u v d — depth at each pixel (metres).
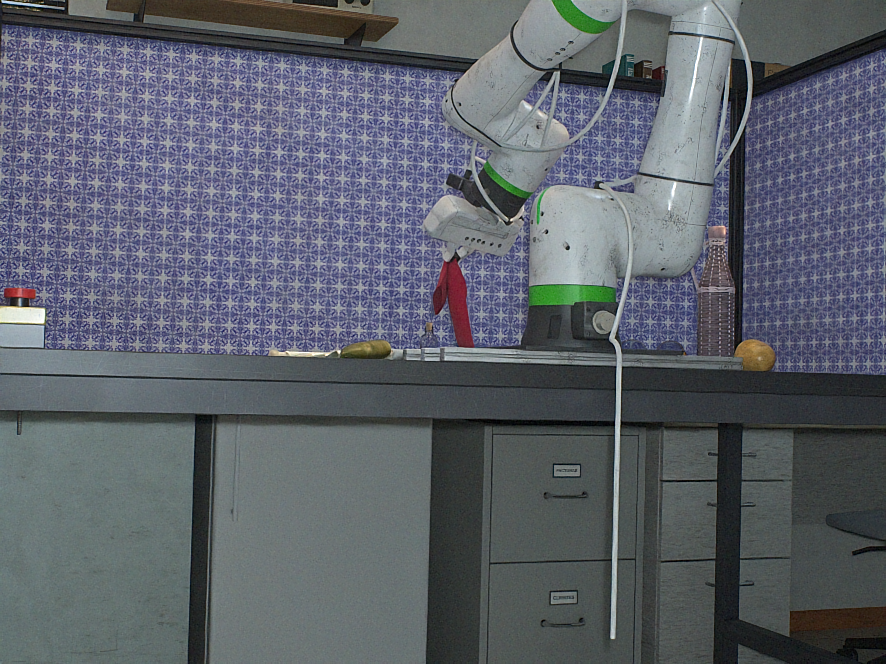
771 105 3.185
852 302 2.837
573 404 1.812
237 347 2.895
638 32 4.088
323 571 3.048
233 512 2.937
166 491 2.949
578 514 3.289
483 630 3.190
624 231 1.901
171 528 2.951
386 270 3.012
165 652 2.938
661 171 1.960
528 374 1.780
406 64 3.022
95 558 2.890
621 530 3.331
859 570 4.328
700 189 1.963
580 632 3.282
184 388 1.640
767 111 3.202
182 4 3.438
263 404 1.671
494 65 2.073
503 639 3.208
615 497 1.746
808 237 3.010
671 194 1.956
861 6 4.395
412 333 3.028
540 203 1.900
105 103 2.818
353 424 3.084
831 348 2.906
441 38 3.853
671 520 3.361
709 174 1.971
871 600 4.342
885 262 2.730
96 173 2.807
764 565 3.456
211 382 1.651
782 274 3.111
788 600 3.480
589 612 3.293
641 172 1.995
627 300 3.210
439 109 3.066
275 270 2.928
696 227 1.976
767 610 3.456
